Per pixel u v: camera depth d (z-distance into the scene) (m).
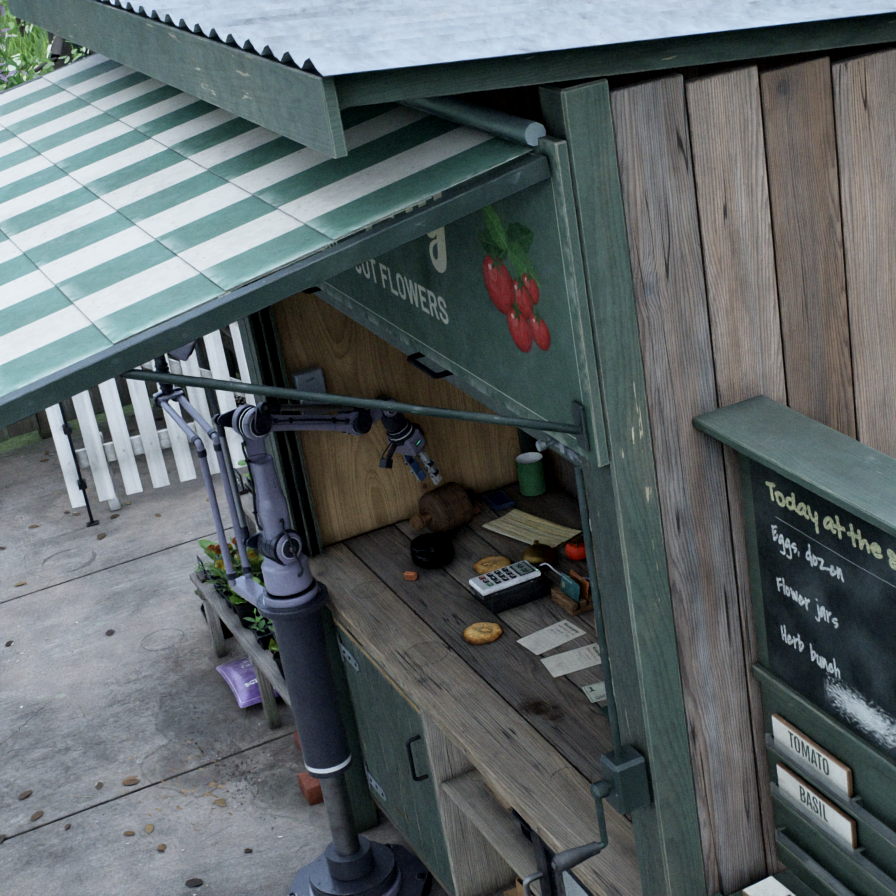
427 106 2.571
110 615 6.152
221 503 6.896
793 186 2.440
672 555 2.556
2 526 7.030
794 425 2.412
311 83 2.082
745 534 2.599
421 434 4.209
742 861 2.807
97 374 2.127
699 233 2.409
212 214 2.503
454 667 3.757
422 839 4.324
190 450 7.462
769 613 2.587
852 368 2.588
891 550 2.231
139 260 2.426
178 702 5.520
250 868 4.655
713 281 2.435
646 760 2.667
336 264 2.211
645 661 2.586
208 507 6.880
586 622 3.851
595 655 3.708
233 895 4.559
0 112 3.583
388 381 4.333
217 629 5.704
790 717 2.628
